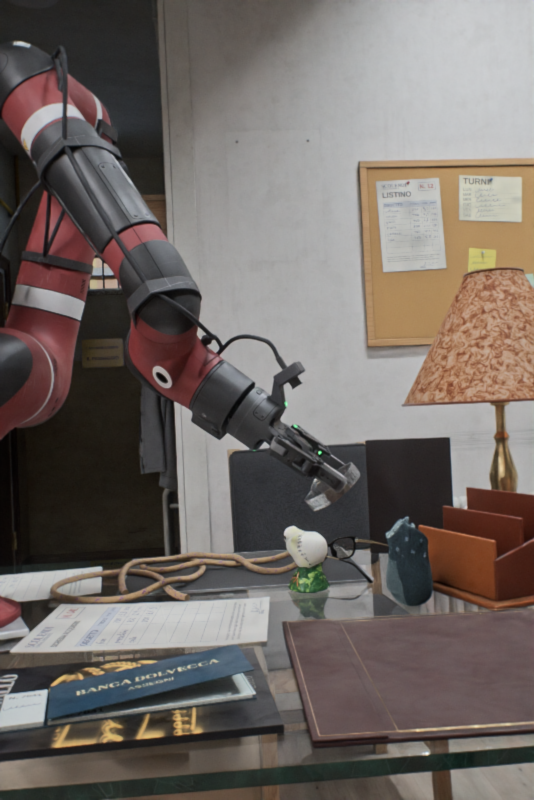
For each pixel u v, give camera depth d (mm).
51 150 944
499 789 2010
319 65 2477
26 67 991
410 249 2475
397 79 2497
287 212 2457
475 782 2053
